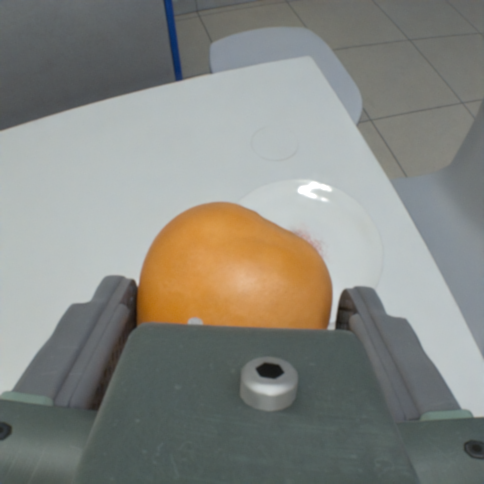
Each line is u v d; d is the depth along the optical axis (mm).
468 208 885
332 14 2052
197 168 625
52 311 523
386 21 2029
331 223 568
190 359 53
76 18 741
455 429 71
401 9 2093
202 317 131
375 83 1784
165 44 852
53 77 829
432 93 1758
